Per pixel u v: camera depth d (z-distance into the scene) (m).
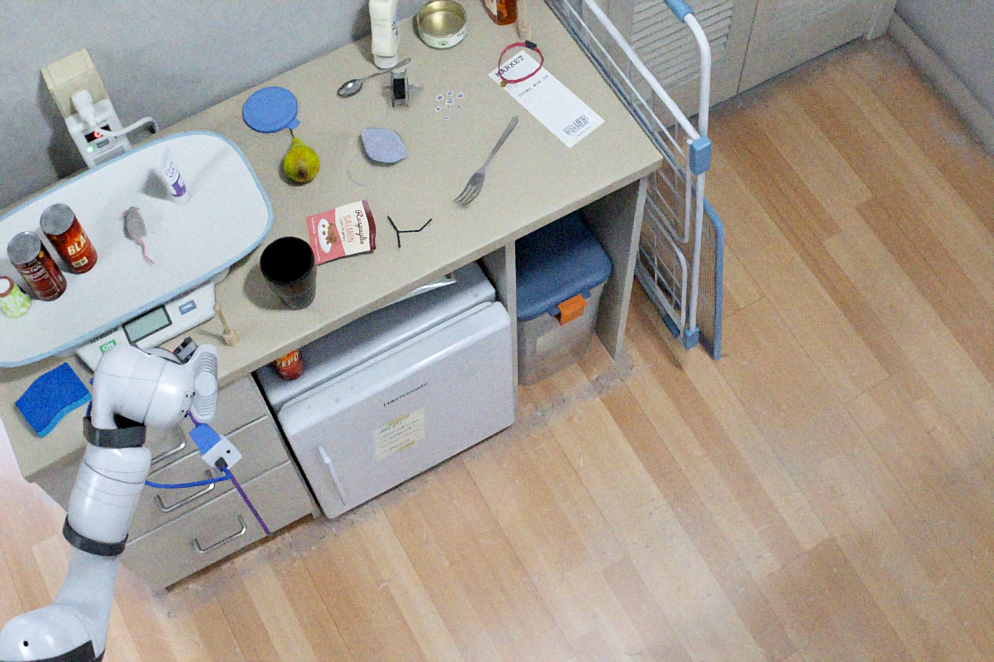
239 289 1.809
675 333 2.620
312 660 2.335
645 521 2.448
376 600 2.389
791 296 2.674
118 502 1.196
